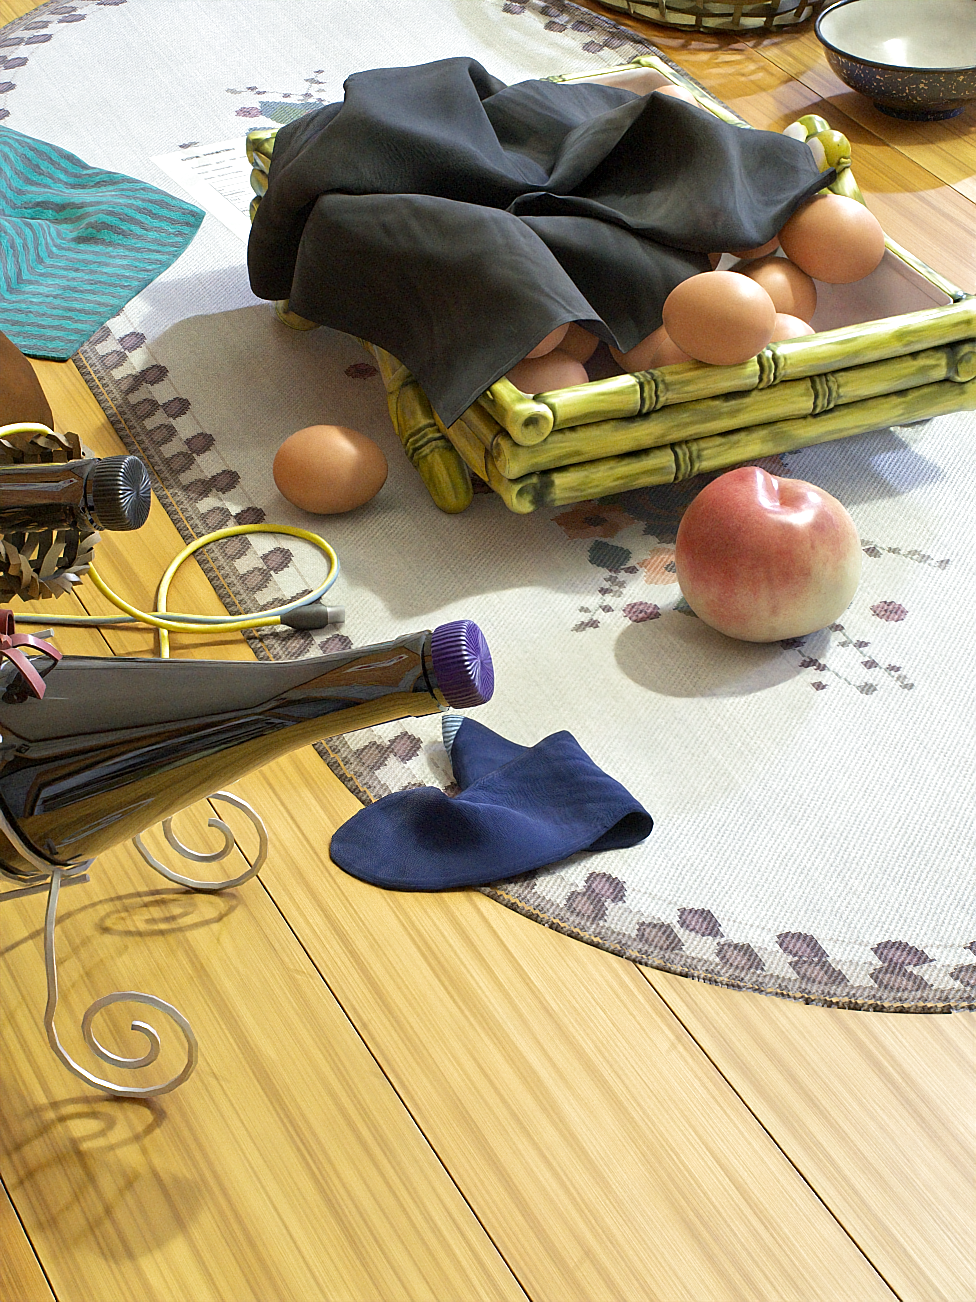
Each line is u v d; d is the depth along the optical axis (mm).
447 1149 1085
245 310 1662
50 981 1086
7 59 1981
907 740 1299
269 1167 1078
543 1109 1103
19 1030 1144
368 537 1451
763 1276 1029
